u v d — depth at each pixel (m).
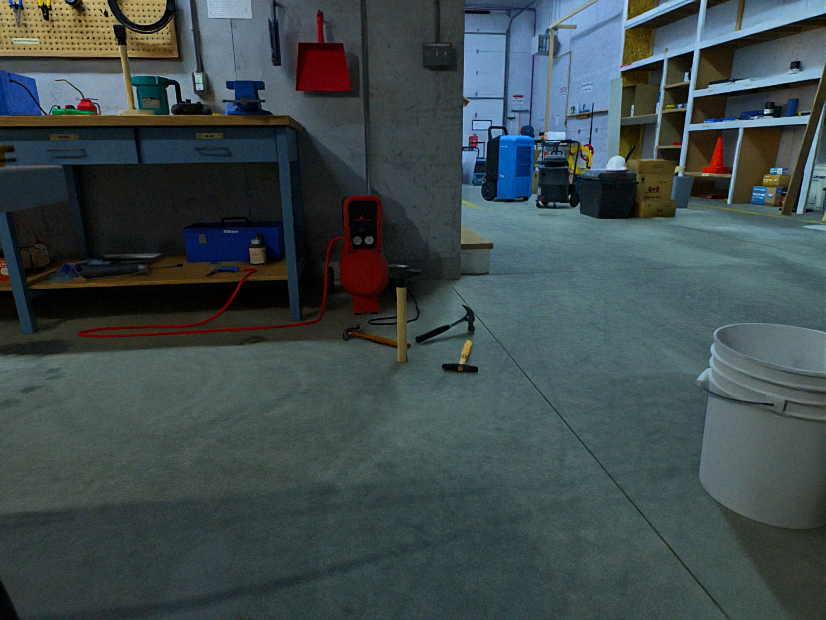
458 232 3.137
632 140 10.619
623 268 3.454
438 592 0.932
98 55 2.601
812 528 1.078
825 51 6.528
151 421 1.536
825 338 1.170
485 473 1.275
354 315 2.514
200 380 1.810
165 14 2.552
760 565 0.984
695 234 4.801
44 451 1.384
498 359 1.969
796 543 1.037
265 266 2.615
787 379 0.995
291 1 2.672
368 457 1.346
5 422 1.536
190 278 2.379
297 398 1.672
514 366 1.904
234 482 1.248
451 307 2.628
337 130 2.881
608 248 4.156
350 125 2.882
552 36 13.256
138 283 2.337
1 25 2.516
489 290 2.941
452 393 1.697
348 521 1.113
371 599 0.918
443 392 1.705
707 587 0.936
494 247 4.241
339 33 2.744
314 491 1.213
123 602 0.915
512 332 2.260
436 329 2.172
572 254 3.930
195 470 1.297
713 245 4.248
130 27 2.611
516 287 3.000
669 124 8.985
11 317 2.531
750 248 4.108
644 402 1.624
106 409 1.610
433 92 2.890
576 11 11.688
